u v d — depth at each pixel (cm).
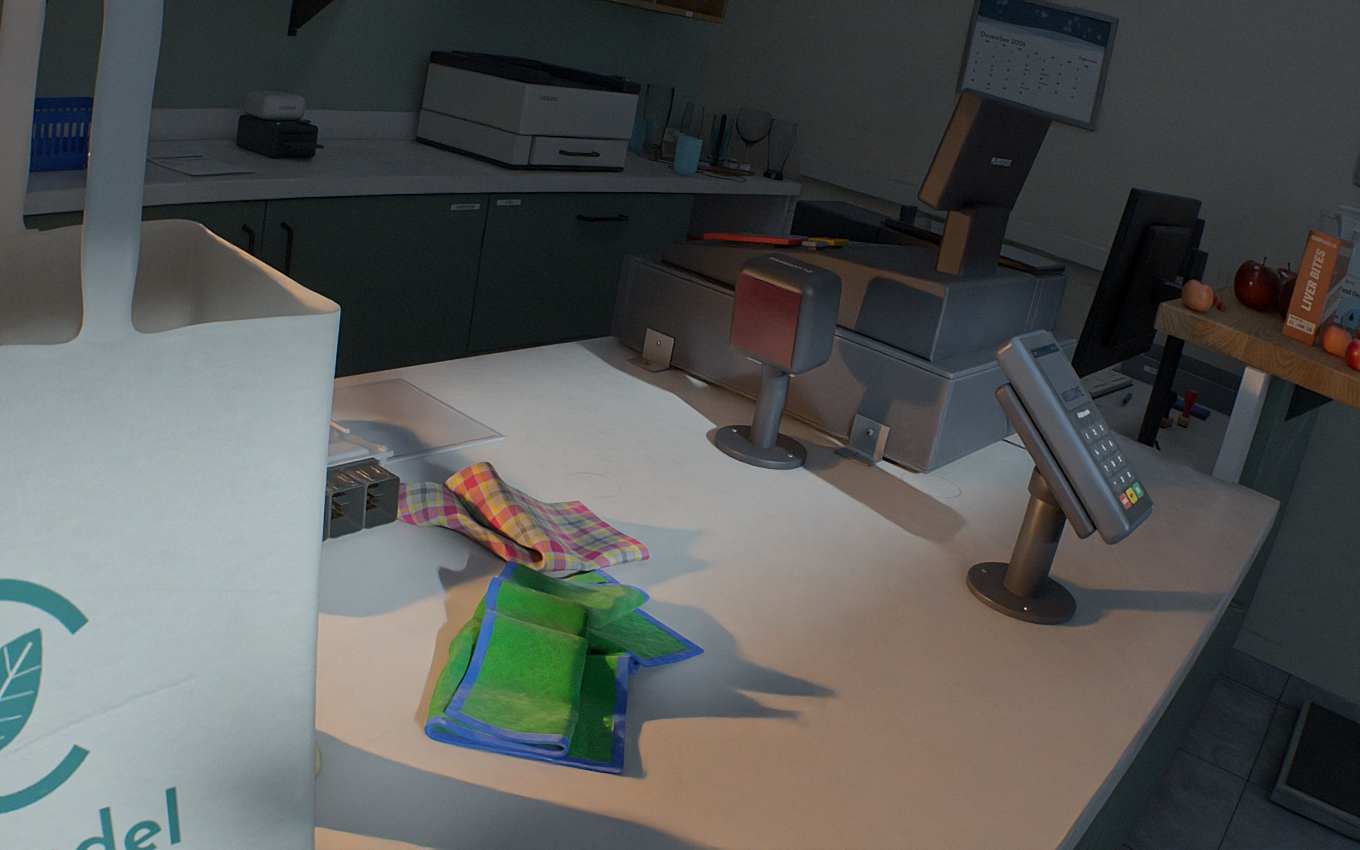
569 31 312.1
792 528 92.8
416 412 98.8
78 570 26.1
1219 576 101.7
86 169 173.2
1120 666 80.2
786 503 97.5
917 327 109.4
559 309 281.4
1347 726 259.0
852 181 335.6
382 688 60.0
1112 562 99.7
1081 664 79.5
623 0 286.6
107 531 26.5
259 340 28.5
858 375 112.8
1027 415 82.7
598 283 290.1
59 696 26.6
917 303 109.0
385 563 73.1
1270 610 280.9
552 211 266.8
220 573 29.9
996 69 305.9
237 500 29.6
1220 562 105.4
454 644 63.4
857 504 100.6
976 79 310.2
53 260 33.2
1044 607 86.3
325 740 54.4
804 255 115.8
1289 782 229.0
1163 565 101.5
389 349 240.1
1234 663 288.0
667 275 125.2
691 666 69.5
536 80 251.7
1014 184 121.3
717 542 87.3
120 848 29.6
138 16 22.4
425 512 77.5
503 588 65.4
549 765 57.1
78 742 27.5
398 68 268.9
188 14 215.2
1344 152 250.9
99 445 25.6
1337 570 267.7
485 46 289.2
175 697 29.9
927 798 60.7
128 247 24.5
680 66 357.3
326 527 73.1
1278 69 257.8
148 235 35.9
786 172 354.0
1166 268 193.0
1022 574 86.9
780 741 63.6
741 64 357.5
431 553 75.8
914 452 110.3
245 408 28.9
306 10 234.3
